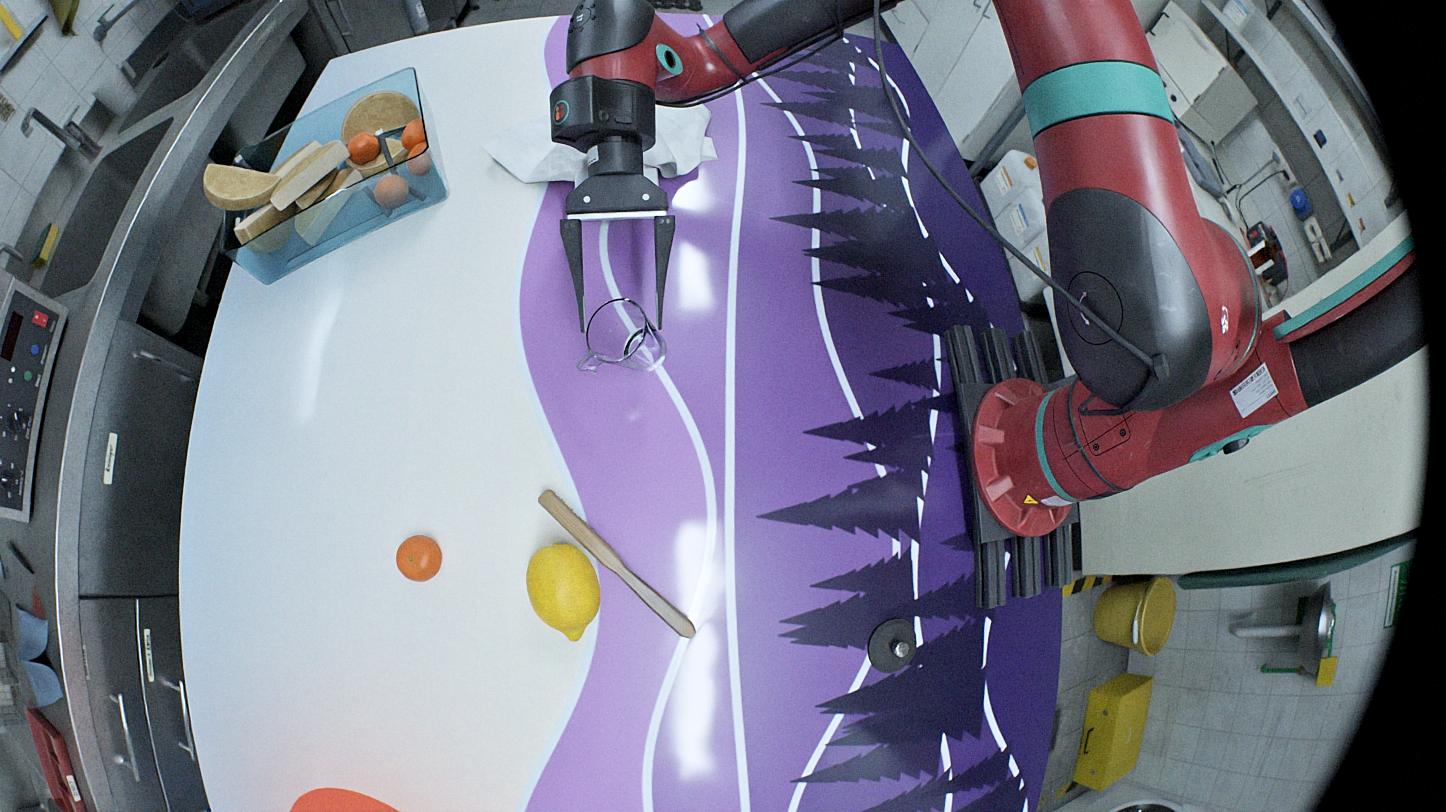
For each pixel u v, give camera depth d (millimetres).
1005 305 580
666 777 420
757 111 673
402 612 469
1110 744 793
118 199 625
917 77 729
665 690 450
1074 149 164
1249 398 150
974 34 1150
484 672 453
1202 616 707
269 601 464
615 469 517
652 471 516
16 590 275
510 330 562
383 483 510
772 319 567
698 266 587
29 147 340
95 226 572
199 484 503
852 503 505
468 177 633
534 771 421
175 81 687
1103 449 312
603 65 362
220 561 474
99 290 420
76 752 215
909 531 494
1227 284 125
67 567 321
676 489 511
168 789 369
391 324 566
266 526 491
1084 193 168
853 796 403
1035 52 161
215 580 466
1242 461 489
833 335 561
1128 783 730
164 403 578
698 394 540
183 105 538
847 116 678
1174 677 745
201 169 639
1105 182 153
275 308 578
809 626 467
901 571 481
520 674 454
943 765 406
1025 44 166
